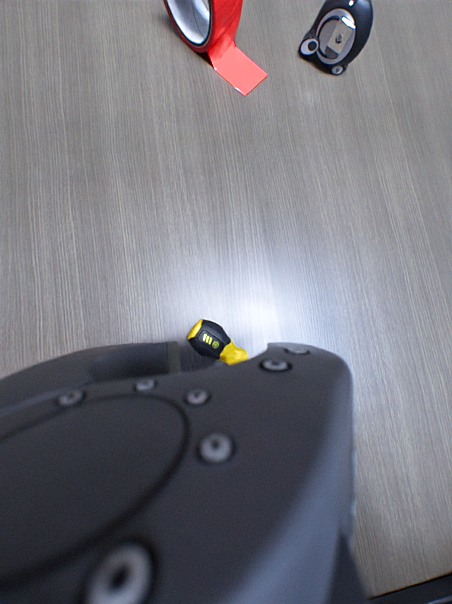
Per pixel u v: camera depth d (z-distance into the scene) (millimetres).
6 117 237
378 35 295
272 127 265
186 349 226
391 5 303
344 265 252
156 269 233
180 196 244
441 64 299
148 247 235
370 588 215
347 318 245
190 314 230
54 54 251
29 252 223
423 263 261
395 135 279
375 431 233
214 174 251
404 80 290
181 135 253
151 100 255
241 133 260
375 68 288
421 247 264
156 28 266
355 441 230
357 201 263
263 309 238
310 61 280
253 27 279
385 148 275
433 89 293
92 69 253
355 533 220
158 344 94
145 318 226
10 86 242
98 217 234
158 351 94
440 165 280
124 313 225
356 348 242
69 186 235
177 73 262
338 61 266
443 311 256
